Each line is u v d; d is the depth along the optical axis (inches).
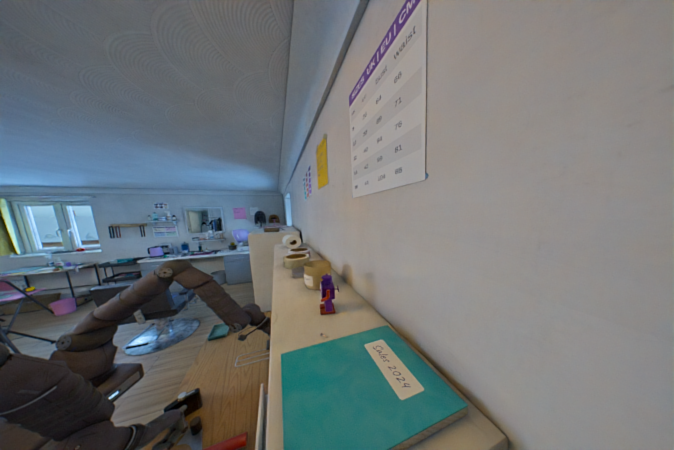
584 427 4.36
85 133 36.67
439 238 7.83
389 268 11.62
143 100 26.64
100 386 20.70
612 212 3.75
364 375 7.84
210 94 25.63
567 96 4.18
